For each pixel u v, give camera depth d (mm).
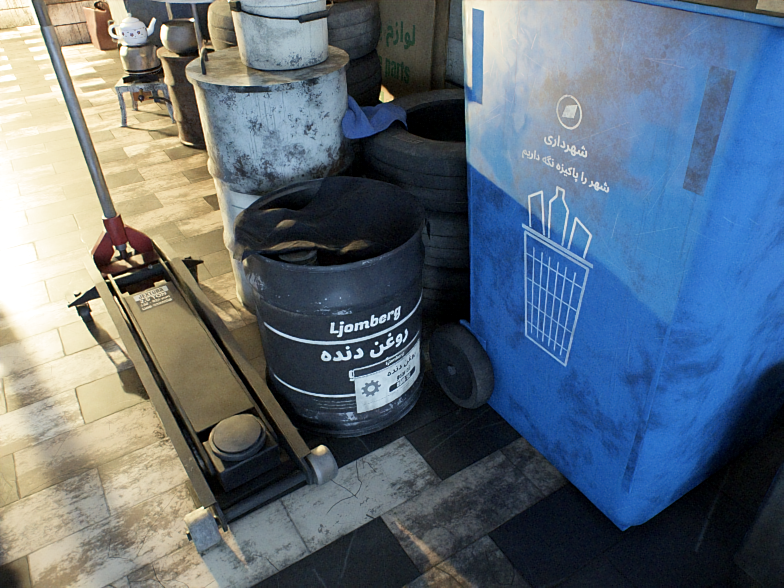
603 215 888
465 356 1320
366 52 1902
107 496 1259
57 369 1585
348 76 1878
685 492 1193
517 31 900
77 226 2220
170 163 2669
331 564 1122
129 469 1313
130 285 1678
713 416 1035
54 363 1604
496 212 1111
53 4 4361
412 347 1339
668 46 704
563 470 1239
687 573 1088
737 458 1290
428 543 1151
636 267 870
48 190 2479
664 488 1101
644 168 796
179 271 1647
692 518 1178
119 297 1579
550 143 924
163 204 2345
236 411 1298
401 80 2185
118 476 1299
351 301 1156
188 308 1551
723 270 774
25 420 1440
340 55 1522
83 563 1138
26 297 1858
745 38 628
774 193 712
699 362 877
